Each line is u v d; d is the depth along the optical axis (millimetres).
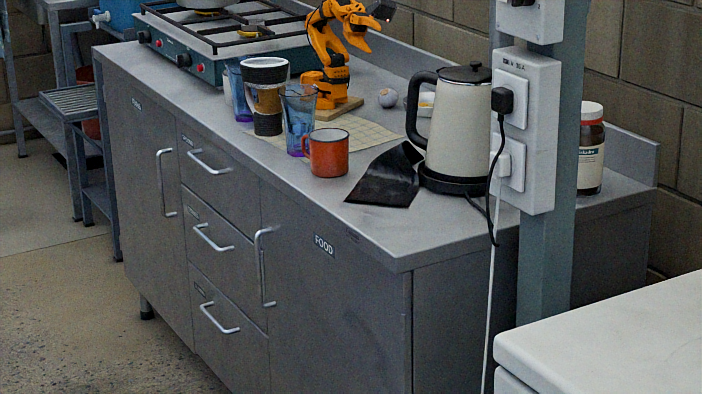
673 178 2415
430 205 2132
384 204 2139
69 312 3686
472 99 2121
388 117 2628
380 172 2280
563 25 1773
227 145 2510
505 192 1921
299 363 2455
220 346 2902
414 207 2124
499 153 1861
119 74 3121
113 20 3893
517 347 1714
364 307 2116
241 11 3284
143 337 3519
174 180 2952
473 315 2066
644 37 2403
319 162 2265
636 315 1796
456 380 2098
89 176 4836
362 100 2717
